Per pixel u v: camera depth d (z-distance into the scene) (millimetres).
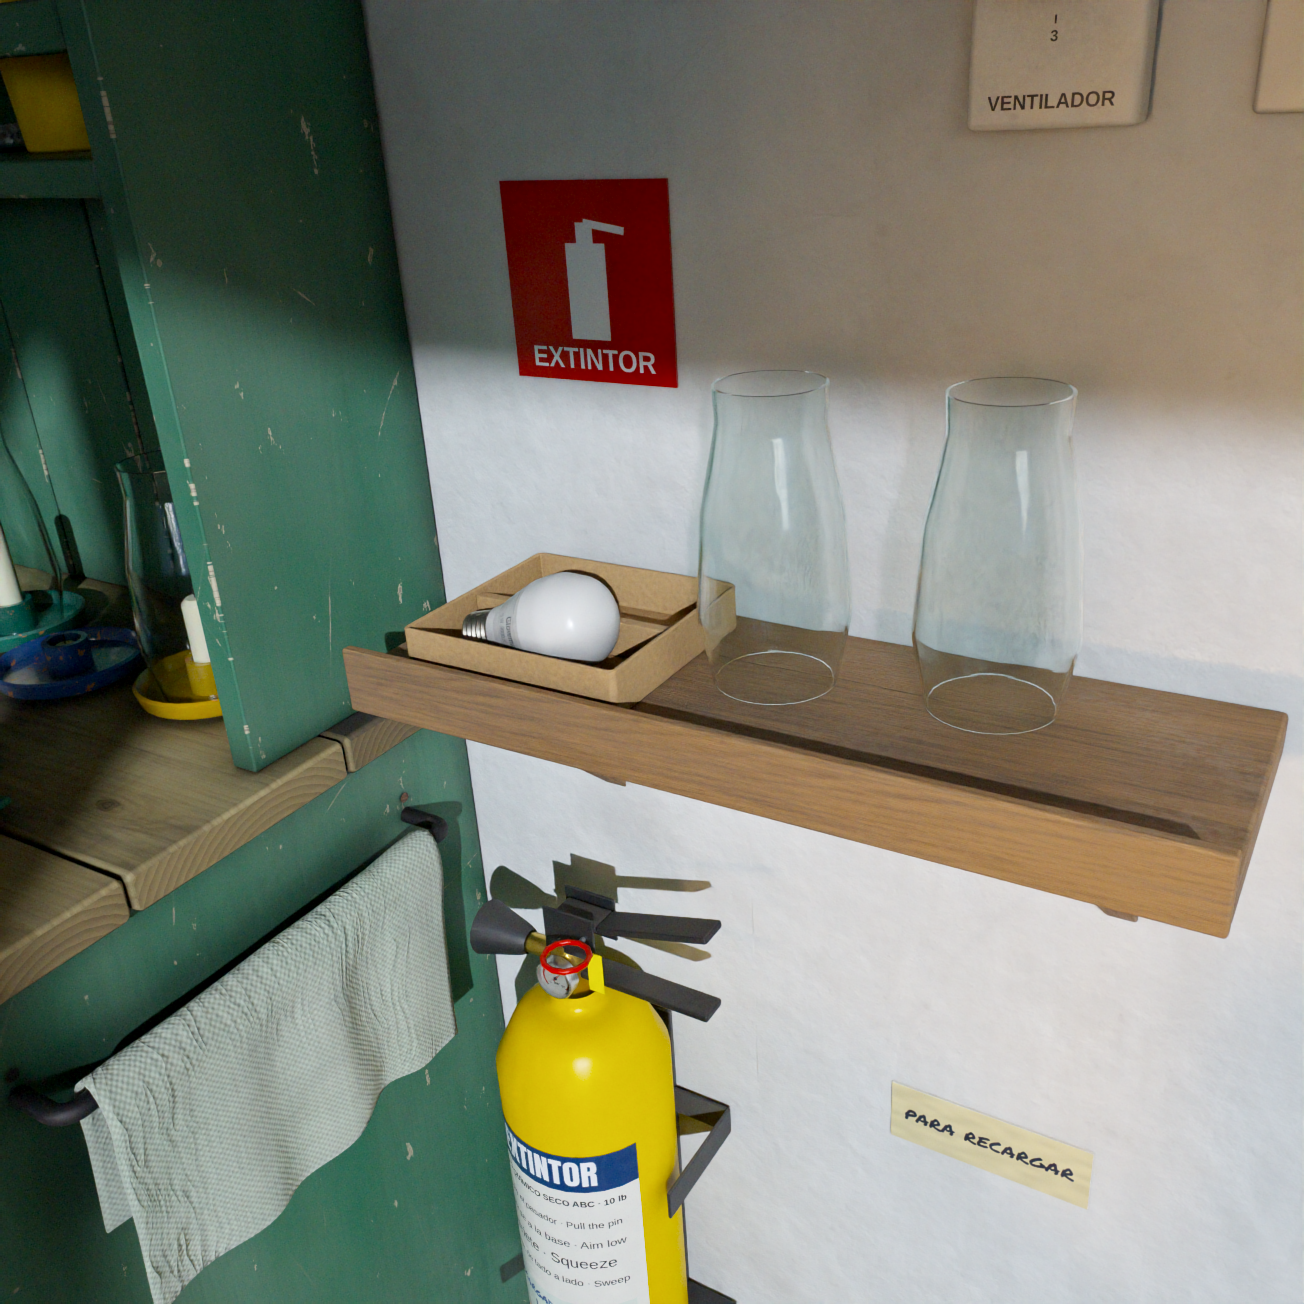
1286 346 589
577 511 847
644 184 724
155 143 669
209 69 689
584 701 671
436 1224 1073
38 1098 686
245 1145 772
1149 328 616
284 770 811
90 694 933
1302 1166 755
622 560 843
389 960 874
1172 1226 822
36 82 746
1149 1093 791
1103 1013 785
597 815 952
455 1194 1090
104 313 1001
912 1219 945
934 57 619
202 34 682
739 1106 997
